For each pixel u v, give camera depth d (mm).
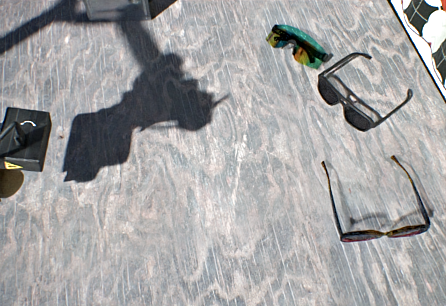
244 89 768
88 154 693
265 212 655
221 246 627
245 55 807
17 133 424
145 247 622
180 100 751
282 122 737
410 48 832
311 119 742
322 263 620
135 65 786
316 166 698
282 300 593
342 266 619
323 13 870
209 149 706
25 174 671
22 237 622
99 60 788
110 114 732
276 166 695
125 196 660
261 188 675
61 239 623
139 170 682
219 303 588
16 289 587
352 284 607
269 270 613
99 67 780
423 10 805
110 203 653
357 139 726
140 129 719
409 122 747
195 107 745
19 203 648
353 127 736
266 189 674
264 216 652
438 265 625
